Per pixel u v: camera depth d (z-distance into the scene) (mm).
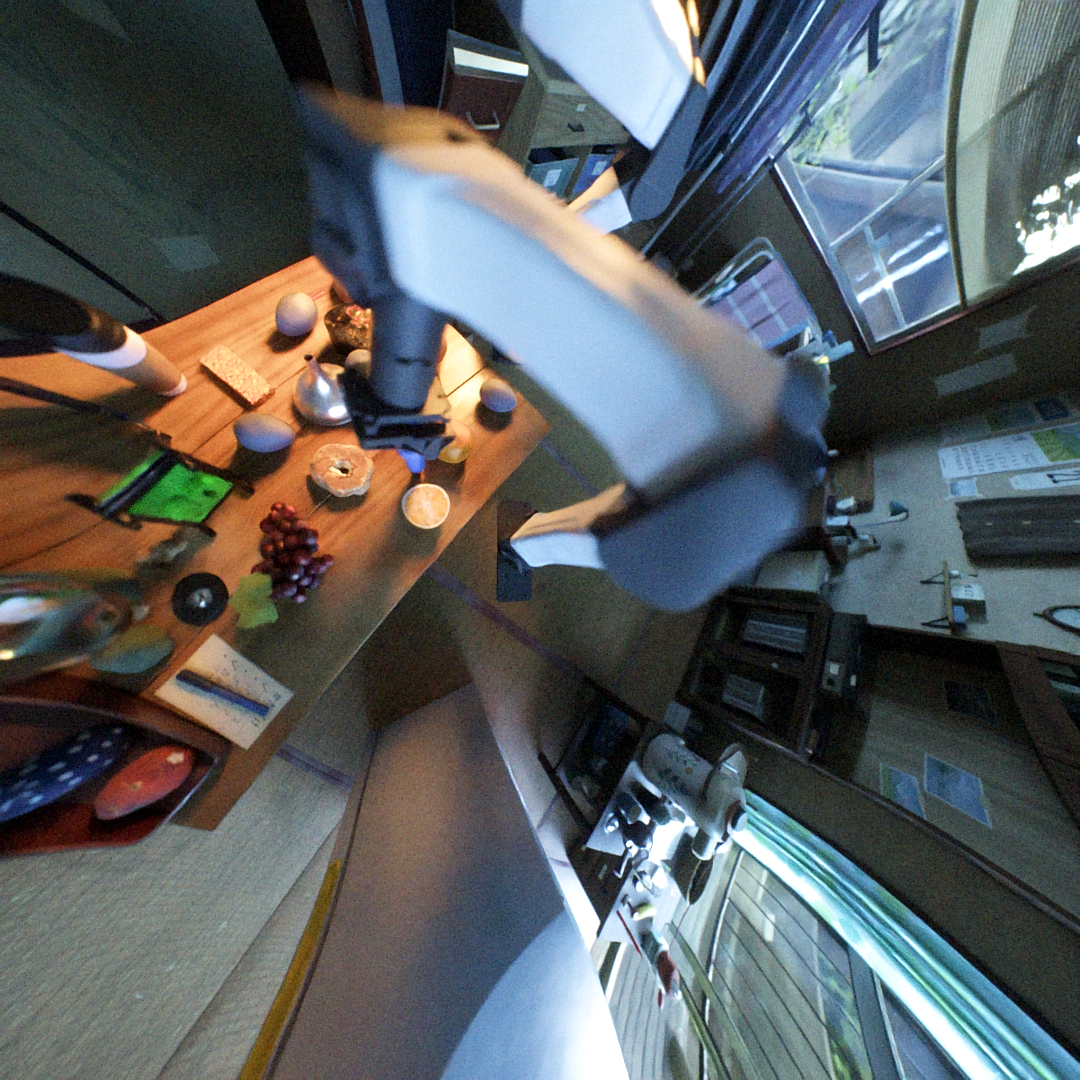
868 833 834
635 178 274
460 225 83
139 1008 590
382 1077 239
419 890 366
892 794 836
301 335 382
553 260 78
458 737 751
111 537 258
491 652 1129
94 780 234
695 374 73
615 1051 311
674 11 186
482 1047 245
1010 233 1059
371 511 408
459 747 708
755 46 865
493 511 1212
